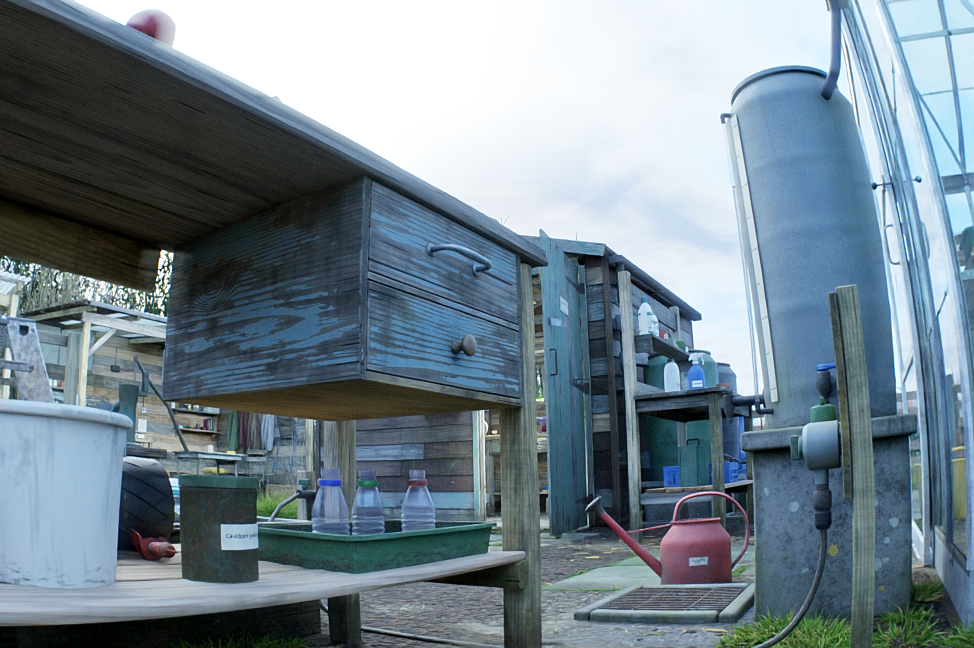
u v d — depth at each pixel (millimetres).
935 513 1720
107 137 773
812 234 1508
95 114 709
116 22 586
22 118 681
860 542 1001
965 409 1064
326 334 934
